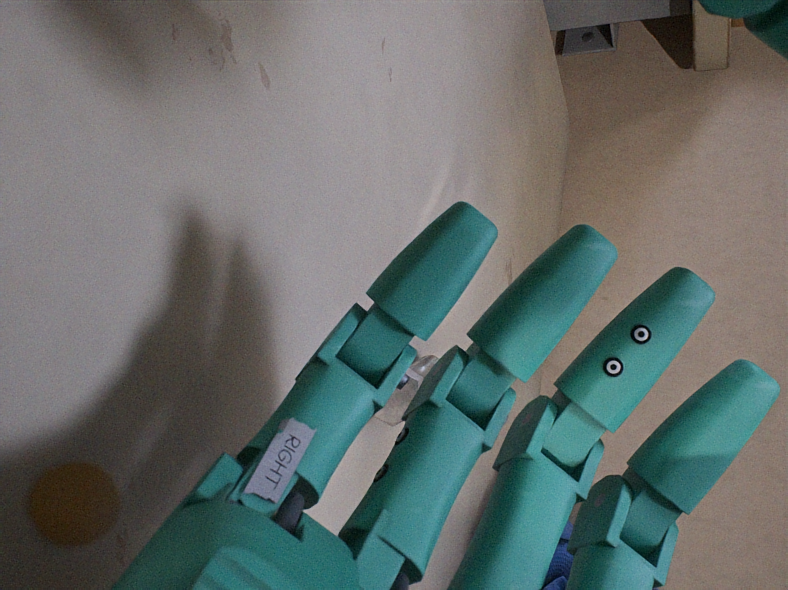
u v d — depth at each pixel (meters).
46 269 0.112
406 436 0.119
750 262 0.465
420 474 0.113
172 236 0.138
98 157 0.121
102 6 0.121
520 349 0.126
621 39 0.585
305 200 0.183
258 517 0.087
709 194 0.496
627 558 0.124
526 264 0.415
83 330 0.118
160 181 0.135
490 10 0.336
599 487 0.138
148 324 0.132
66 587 0.116
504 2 0.358
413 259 0.120
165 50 0.135
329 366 0.115
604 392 0.130
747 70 0.531
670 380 0.448
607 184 0.528
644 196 0.513
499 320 0.126
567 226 0.523
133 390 0.129
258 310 0.164
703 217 0.490
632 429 0.443
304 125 0.182
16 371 0.107
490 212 0.343
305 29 0.182
